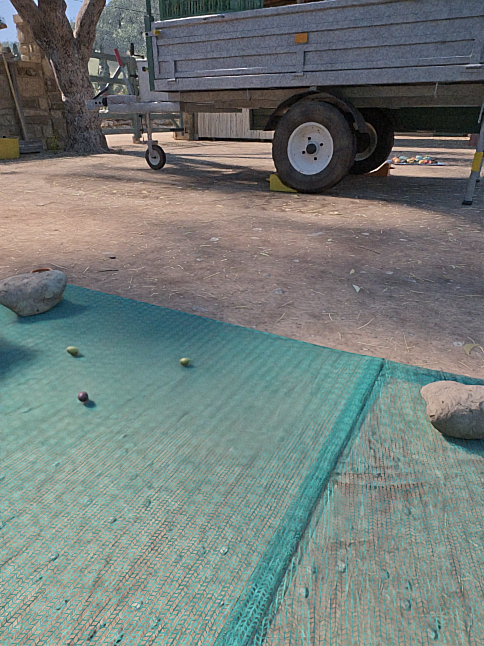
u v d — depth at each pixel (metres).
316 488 0.504
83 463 0.544
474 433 0.566
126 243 1.514
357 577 0.406
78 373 0.737
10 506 0.483
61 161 4.328
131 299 1.034
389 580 0.409
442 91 2.120
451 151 5.808
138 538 0.451
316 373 0.736
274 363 0.767
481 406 0.559
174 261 1.322
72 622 0.376
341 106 2.641
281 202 2.255
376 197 2.400
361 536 0.453
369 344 0.839
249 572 0.410
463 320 0.938
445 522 0.462
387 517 0.475
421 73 1.982
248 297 1.054
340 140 2.290
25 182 2.946
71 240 1.548
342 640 0.357
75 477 0.528
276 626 0.372
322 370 0.746
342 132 2.270
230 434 0.595
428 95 2.155
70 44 4.928
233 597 0.395
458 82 2.602
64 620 0.374
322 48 2.145
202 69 2.499
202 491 0.504
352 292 1.088
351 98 2.563
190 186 2.782
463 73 1.907
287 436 0.595
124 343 0.834
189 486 0.510
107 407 0.649
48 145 5.817
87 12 4.903
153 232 1.660
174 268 1.259
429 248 1.458
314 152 2.422
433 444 0.582
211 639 0.356
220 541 0.442
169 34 2.512
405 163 4.191
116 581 0.409
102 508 0.486
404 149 6.154
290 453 0.558
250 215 1.949
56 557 0.431
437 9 1.875
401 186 2.792
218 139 8.968
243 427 0.608
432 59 1.943
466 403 0.562
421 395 0.684
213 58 2.442
